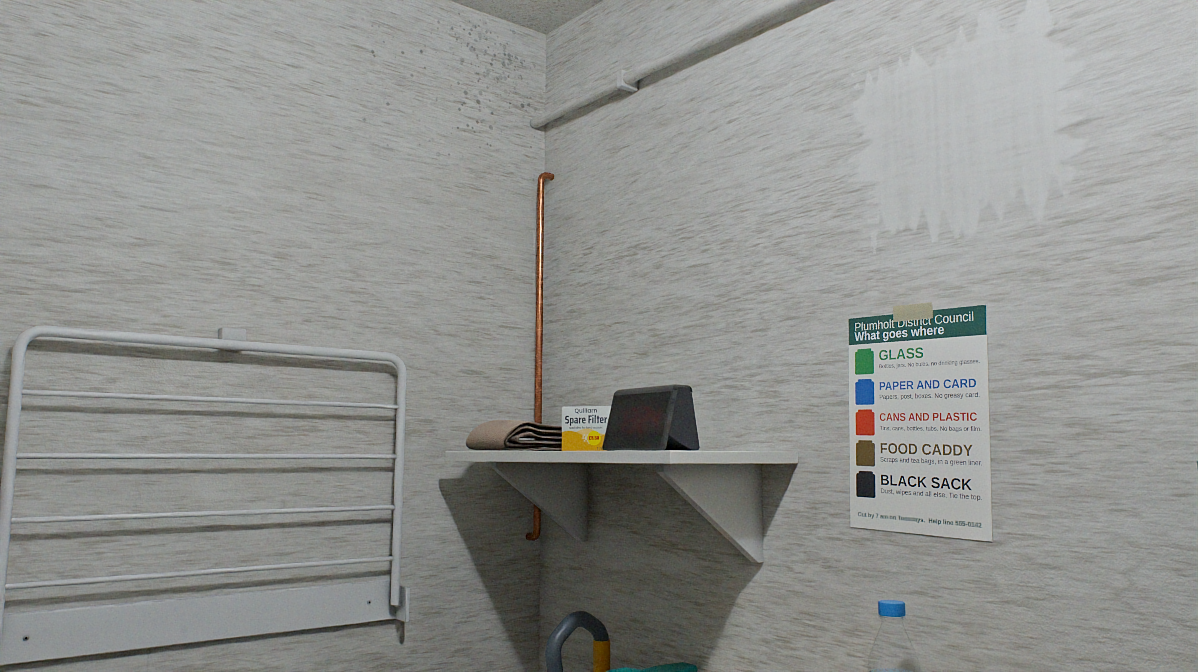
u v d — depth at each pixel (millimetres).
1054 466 1099
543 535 1882
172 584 1445
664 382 1640
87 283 1411
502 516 1837
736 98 1560
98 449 1398
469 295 1839
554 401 1891
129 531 1414
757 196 1505
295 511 1541
